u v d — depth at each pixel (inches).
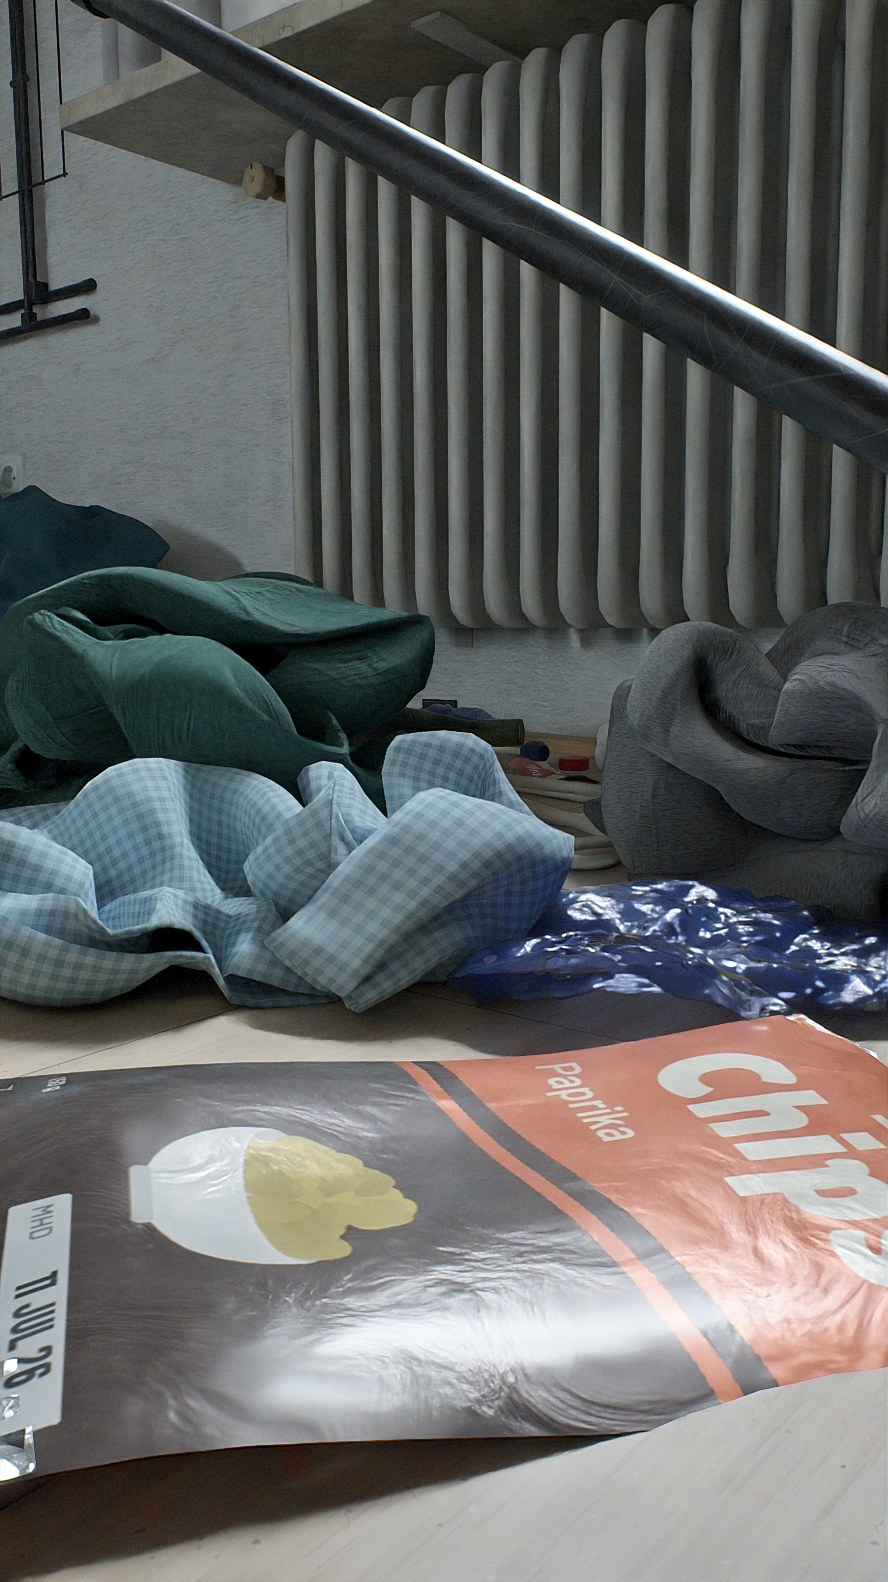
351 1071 16.20
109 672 27.39
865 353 46.79
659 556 51.43
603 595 52.98
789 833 26.56
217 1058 18.42
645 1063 16.75
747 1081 15.99
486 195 18.38
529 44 55.82
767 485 50.29
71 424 85.56
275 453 73.82
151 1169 12.95
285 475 73.51
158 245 78.18
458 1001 21.03
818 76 46.48
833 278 48.15
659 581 51.51
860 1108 15.31
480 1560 8.63
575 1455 9.69
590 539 55.22
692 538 50.08
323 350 61.19
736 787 25.97
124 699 27.06
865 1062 16.72
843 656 26.03
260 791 25.28
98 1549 8.76
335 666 30.58
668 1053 17.03
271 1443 9.19
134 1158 13.10
